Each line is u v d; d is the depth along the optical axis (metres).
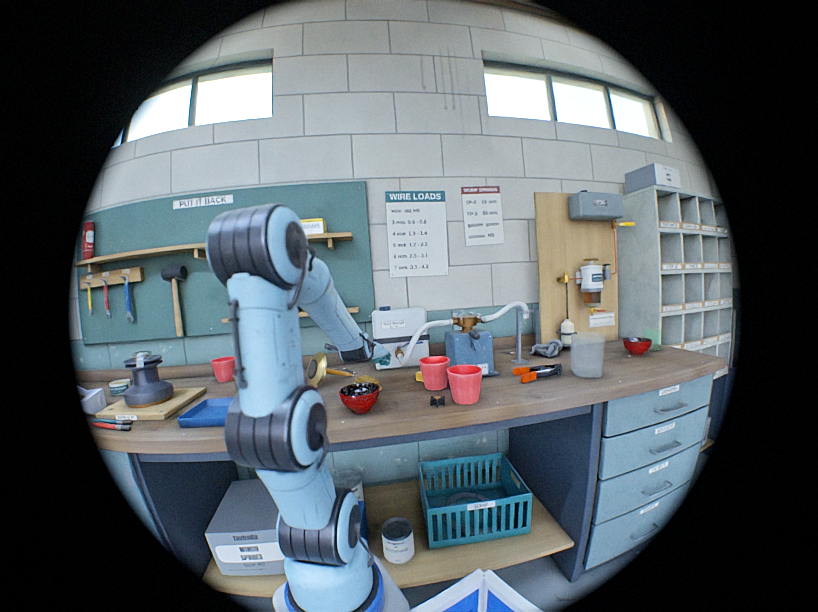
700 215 1.464
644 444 0.945
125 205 1.219
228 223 0.337
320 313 0.547
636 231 1.432
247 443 0.344
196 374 1.325
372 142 1.382
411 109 1.393
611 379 0.935
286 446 0.338
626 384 0.877
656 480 0.976
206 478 1.106
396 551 0.997
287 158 1.335
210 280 1.311
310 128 1.337
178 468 0.937
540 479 1.262
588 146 1.536
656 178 1.330
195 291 1.304
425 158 1.422
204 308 1.316
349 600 0.439
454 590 0.484
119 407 0.863
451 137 1.431
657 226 1.303
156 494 0.786
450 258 1.478
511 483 1.266
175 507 0.866
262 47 1.264
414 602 1.016
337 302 0.577
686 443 0.986
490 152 1.463
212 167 1.289
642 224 1.388
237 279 0.343
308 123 1.334
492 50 1.421
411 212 1.431
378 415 0.820
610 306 1.471
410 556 1.022
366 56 1.340
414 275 1.457
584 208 1.307
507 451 1.608
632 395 0.917
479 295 1.514
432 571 0.961
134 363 0.869
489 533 1.075
